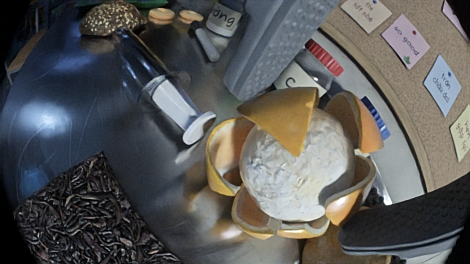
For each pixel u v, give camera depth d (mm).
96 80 92
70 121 63
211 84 170
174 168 96
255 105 64
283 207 63
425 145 117
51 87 55
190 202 88
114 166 72
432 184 95
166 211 76
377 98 191
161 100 102
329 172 55
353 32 182
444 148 79
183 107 101
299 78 180
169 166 95
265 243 91
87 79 86
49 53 57
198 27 225
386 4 110
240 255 78
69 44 82
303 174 57
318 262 78
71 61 79
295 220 68
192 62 179
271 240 95
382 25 136
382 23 134
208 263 66
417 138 129
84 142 65
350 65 215
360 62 189
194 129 91
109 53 115
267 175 65
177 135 112
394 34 124
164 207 77
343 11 179
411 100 133
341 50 219
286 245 97
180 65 163
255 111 61
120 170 74
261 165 68
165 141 104
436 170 92
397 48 129
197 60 187
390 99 163
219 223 88
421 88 113
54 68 61
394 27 119
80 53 90
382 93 182
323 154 57
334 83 248
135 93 111
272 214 73
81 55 90
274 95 64
